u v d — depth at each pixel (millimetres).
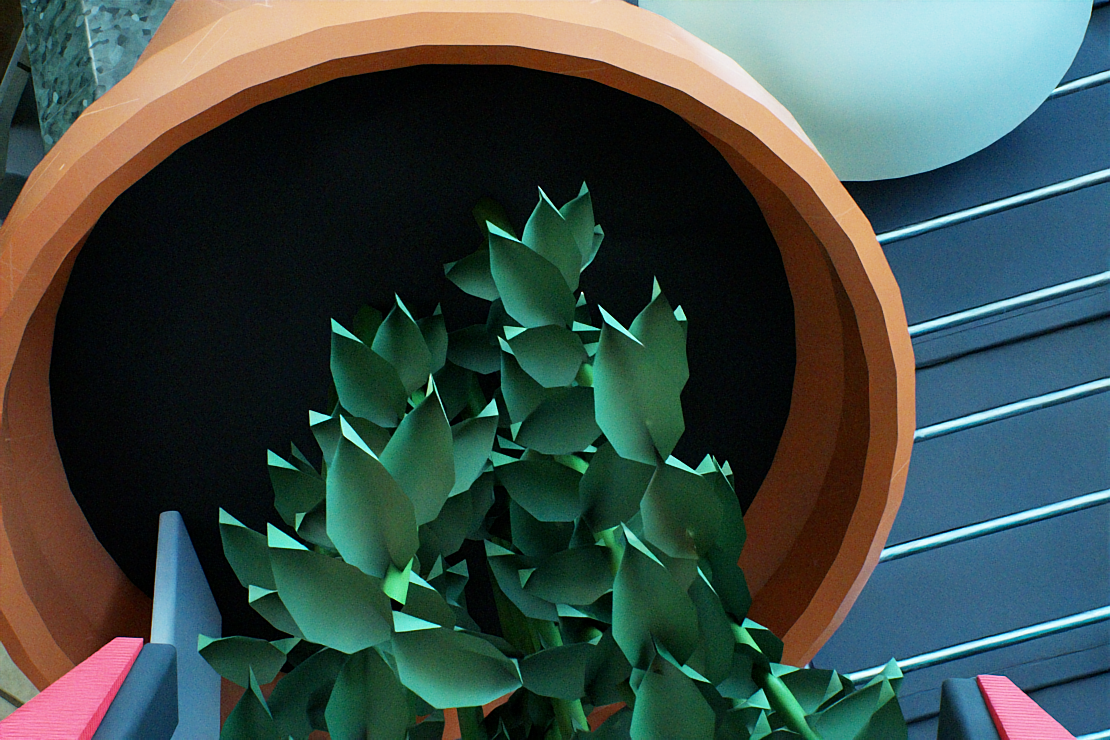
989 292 437
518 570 107
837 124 410
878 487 156
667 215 155
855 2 396
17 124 1556
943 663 407
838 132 412
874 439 155
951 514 419
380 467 86
